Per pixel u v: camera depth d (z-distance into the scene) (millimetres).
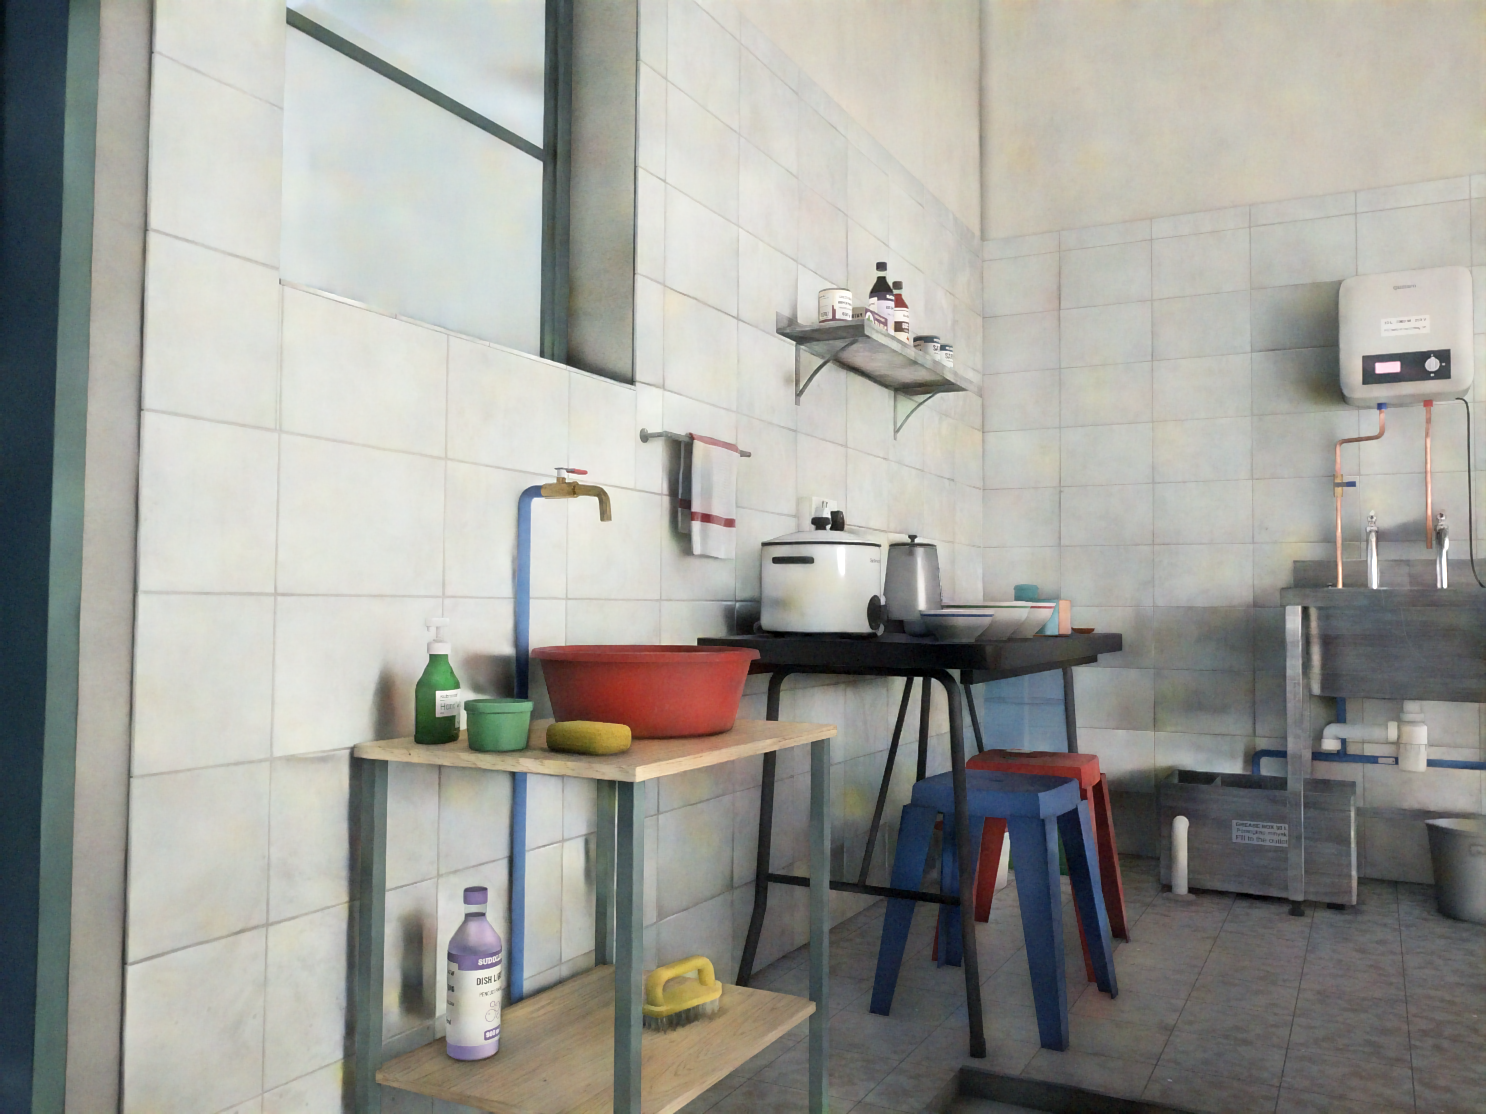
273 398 1490
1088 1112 1992
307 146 1767
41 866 1231
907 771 3495
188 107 1388
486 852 1836
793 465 2831
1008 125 4237
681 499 2296
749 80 2653
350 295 1839
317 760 1545
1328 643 3166
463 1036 1589
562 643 2015
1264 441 3797
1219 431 3860
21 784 1249
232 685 1431
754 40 2676
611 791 2047
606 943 2028
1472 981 2610
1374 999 2484
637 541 2225
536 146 2244
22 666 1256
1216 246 3888
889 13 3471
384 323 1660
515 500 1909
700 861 2417
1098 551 4020
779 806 2742
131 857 1313
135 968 1315
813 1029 1846
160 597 1348
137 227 1340
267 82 1488
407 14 1956
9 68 1312
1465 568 3514
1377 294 3426
